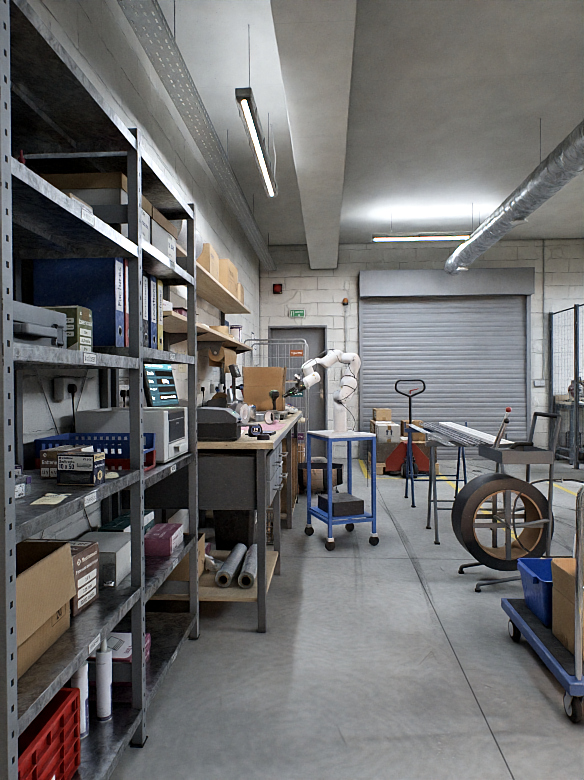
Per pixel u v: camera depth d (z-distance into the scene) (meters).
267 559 3.218
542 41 3.453
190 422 2.537
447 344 8.338
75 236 1.651
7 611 1.046
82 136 1.744
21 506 1.259
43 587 1.327
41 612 1.305
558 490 5.960
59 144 1.754
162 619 2.479
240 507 2.646
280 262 8.524
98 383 2.552
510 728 1.878
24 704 1.137
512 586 3.178
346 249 8.457
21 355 1.102
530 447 3.336
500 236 5.562
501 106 4.266
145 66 3.236
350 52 2.920
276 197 6.334
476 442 3.874
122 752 1.628
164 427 2.159
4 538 1.040
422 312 8.376
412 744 1.798
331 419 8.502
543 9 3.156
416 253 8.389
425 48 3.519
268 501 2.651
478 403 8.305
